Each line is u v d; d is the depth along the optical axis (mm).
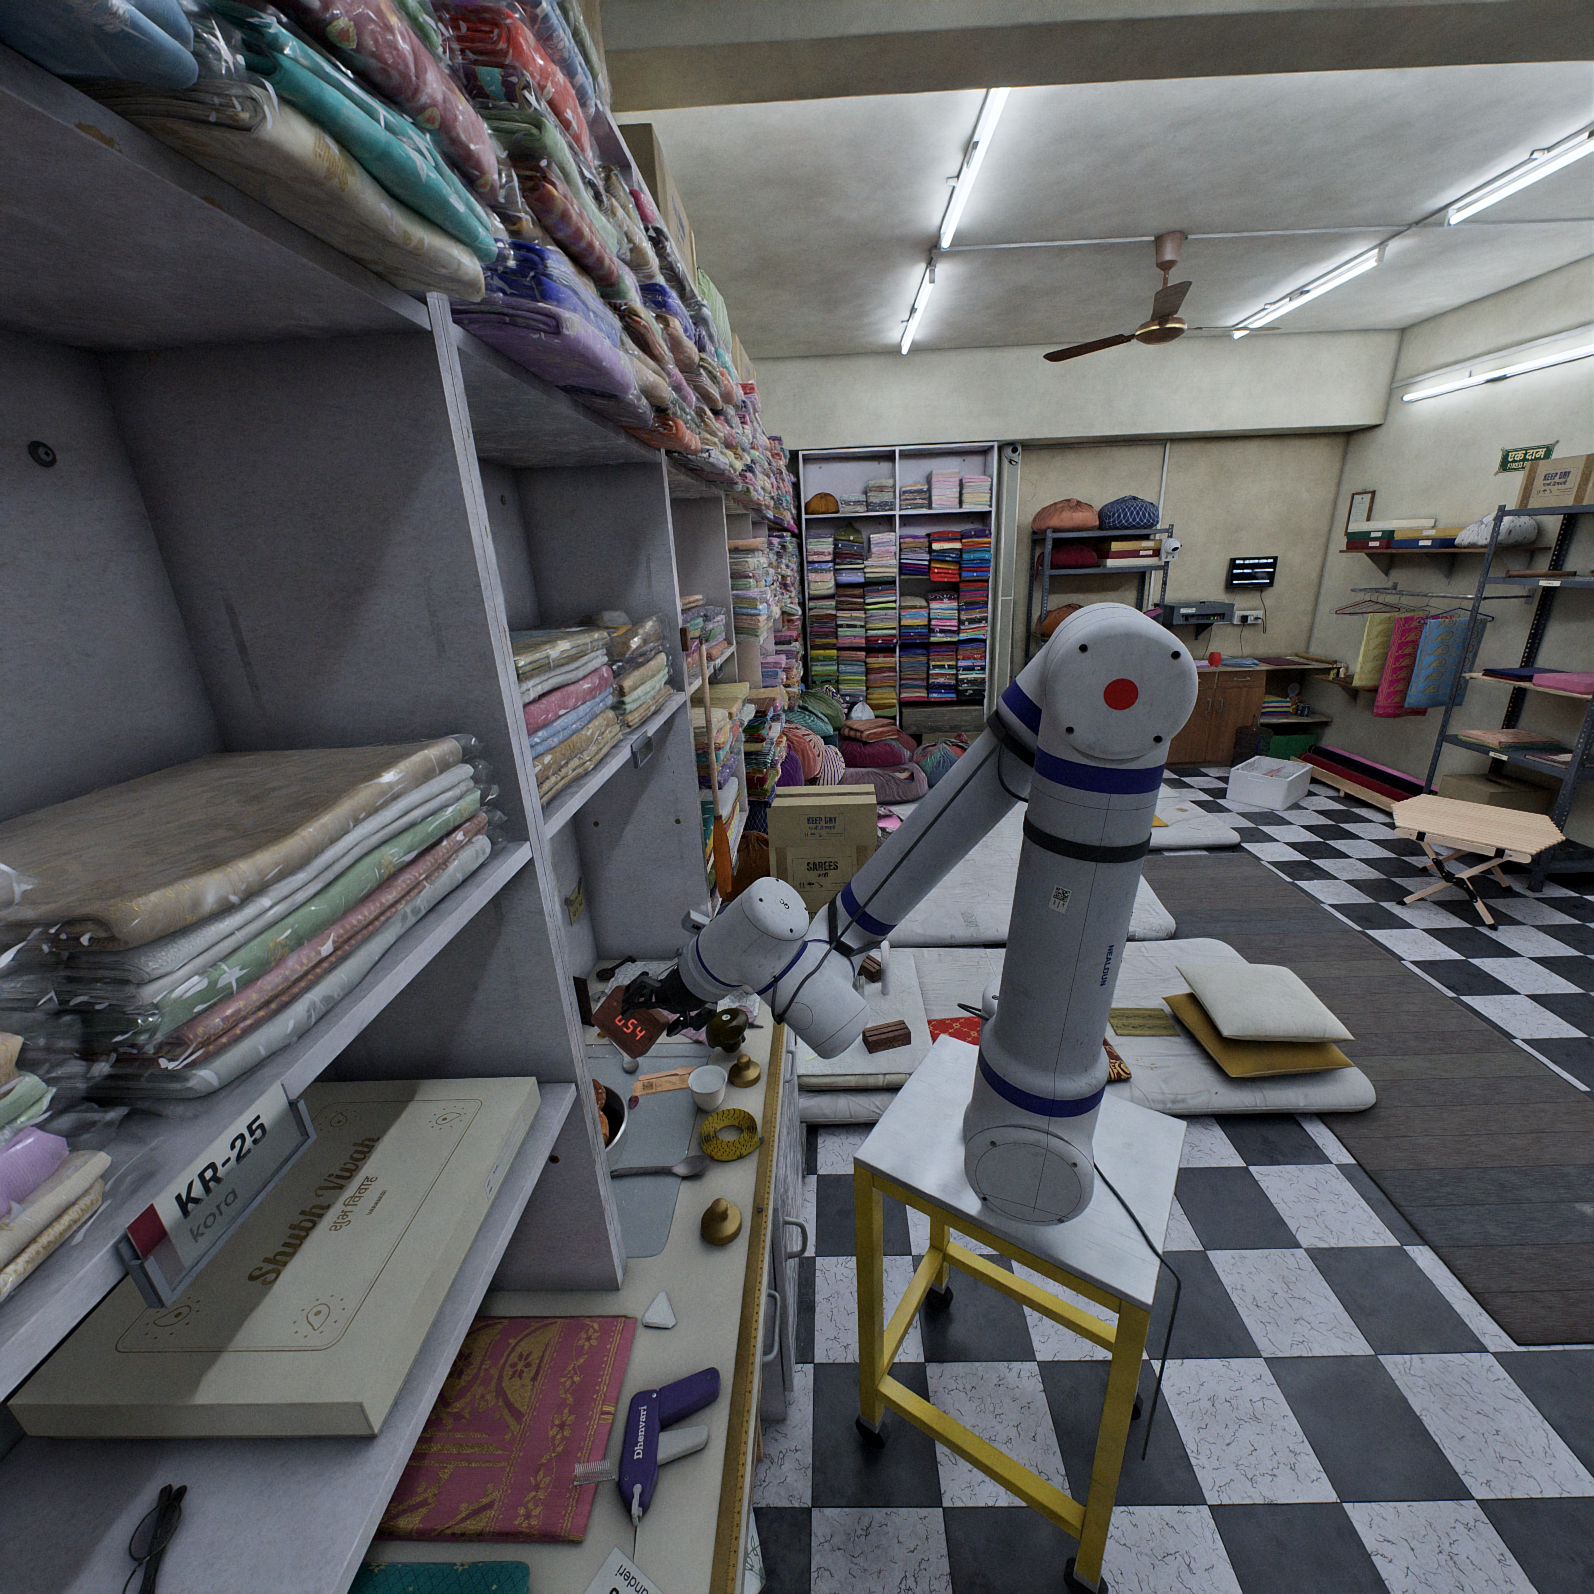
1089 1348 1524
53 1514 438
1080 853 705
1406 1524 1219
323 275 437
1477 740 3642
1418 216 2859
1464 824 3163
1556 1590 1129
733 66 1465
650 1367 831
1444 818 3240
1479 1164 1912
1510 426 3759
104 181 322
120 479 578
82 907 323
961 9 1373
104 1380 470
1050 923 747
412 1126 683
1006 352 4532
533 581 1400
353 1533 426
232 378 564
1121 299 3731
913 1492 1299
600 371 707
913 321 3777
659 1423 760
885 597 5051
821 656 5218
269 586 620
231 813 451
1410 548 4126
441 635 632
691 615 1604
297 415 572
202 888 347
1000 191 2548
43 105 272
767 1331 1327
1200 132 2219
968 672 5248
